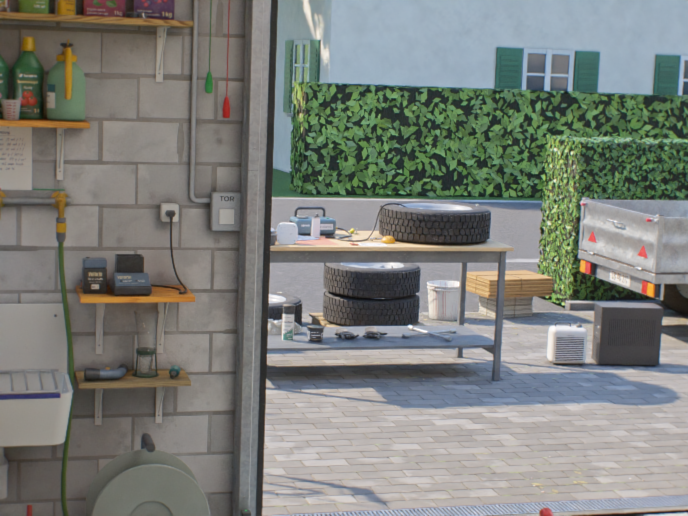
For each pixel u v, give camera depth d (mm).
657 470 6044
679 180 10328
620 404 7250
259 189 4670
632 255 8975
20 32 4413
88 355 4617
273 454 6067
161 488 4340
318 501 5430
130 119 4542
